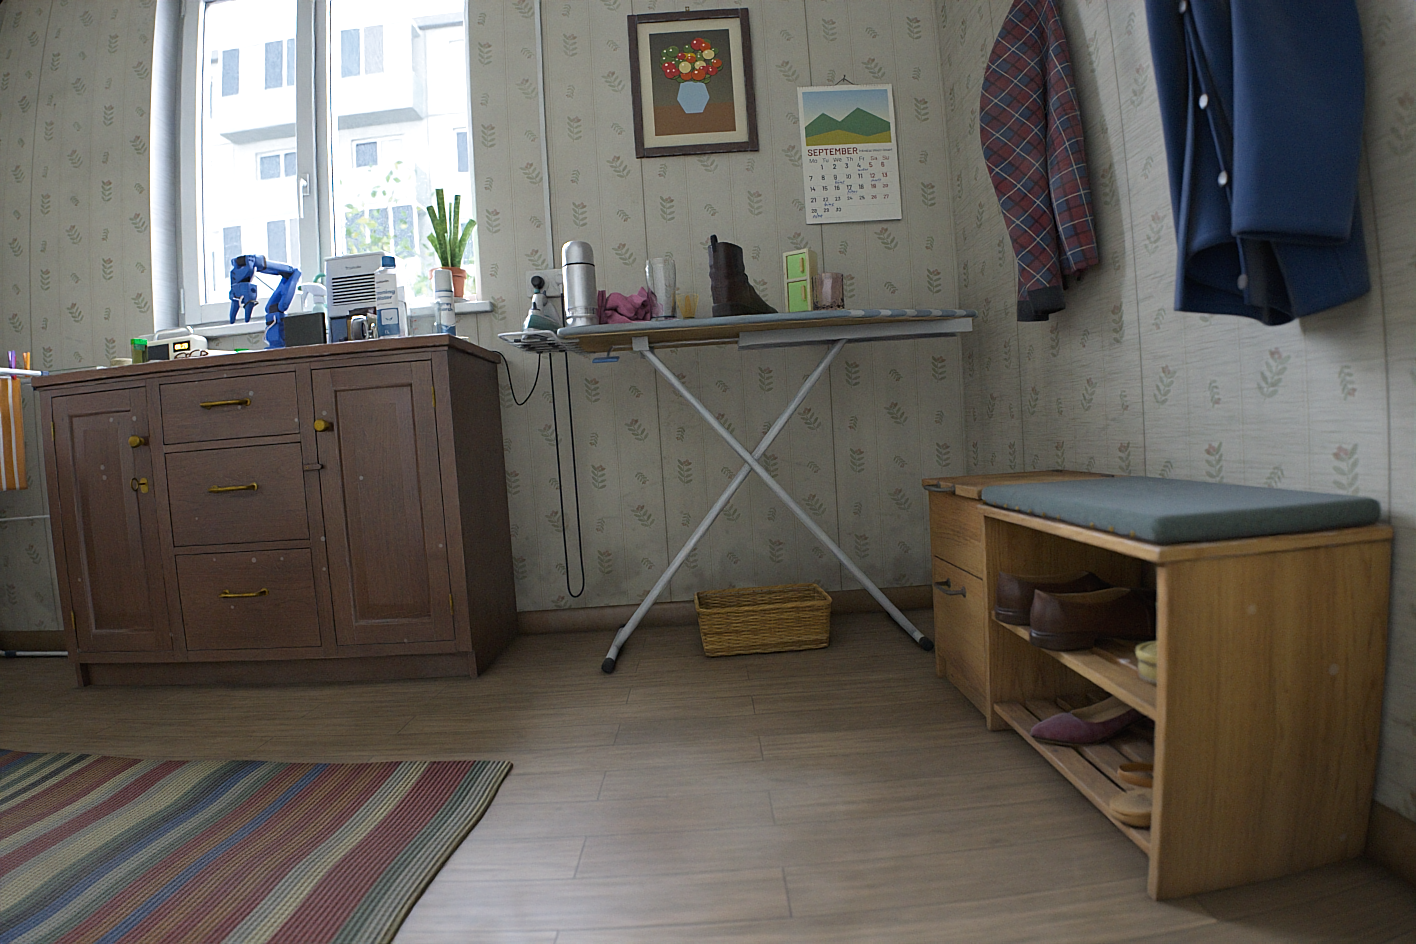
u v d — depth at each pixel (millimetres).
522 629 2238
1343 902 701
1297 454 919
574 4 2144
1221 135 812
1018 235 1411
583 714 1532
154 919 814
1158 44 847
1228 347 1045
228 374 1758
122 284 2179
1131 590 1052
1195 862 773
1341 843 774
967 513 1363
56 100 2138
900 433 2227
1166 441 1225
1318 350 866
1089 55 1335
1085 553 1288
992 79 1425
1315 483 889
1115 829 939
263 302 2285
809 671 1718
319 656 1800
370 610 1799
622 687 1690
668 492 2232
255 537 1782
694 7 2147
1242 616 756
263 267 1824
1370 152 738
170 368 1739
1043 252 1396
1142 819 839
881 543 2246
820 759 1247
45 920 771
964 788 1103
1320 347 862
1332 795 770
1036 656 1298
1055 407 1636
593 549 2240
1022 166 1404
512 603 2190
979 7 1822
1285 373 930
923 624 2060
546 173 2163
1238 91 755
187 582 1788
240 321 2310
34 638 2230
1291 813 771
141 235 2171
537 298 1941
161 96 2194
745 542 2242
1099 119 1333
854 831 1007
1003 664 1298
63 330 2185
